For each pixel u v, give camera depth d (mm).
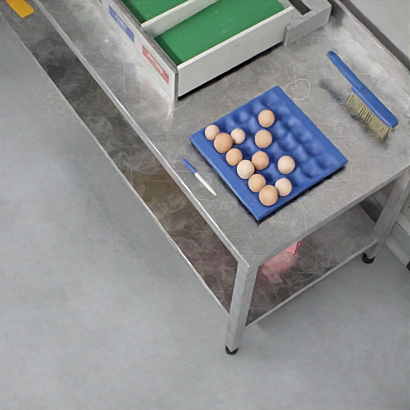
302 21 2345
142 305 2858
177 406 2697
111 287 2886
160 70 2249
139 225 3005
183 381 2737
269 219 2125
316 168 2178
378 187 2201
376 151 2235
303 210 2141
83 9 2434
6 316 2822
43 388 2709
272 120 2212
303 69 2358
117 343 2791
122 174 2848
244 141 2211
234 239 2094
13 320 2816
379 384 2756
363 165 2212
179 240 2736
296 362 2781
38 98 3254
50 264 2919
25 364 2745
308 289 2909
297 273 2694
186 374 2748
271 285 2671
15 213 3010
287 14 2291
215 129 2187
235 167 2169
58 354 2765
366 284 2926
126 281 2899
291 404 2713
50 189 3062
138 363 2760
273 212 2135
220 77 2334
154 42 2238
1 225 2985
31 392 2701
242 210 2134
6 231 2974
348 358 2794
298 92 2319
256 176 2111
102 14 2420
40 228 2985
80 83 3024
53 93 3268
